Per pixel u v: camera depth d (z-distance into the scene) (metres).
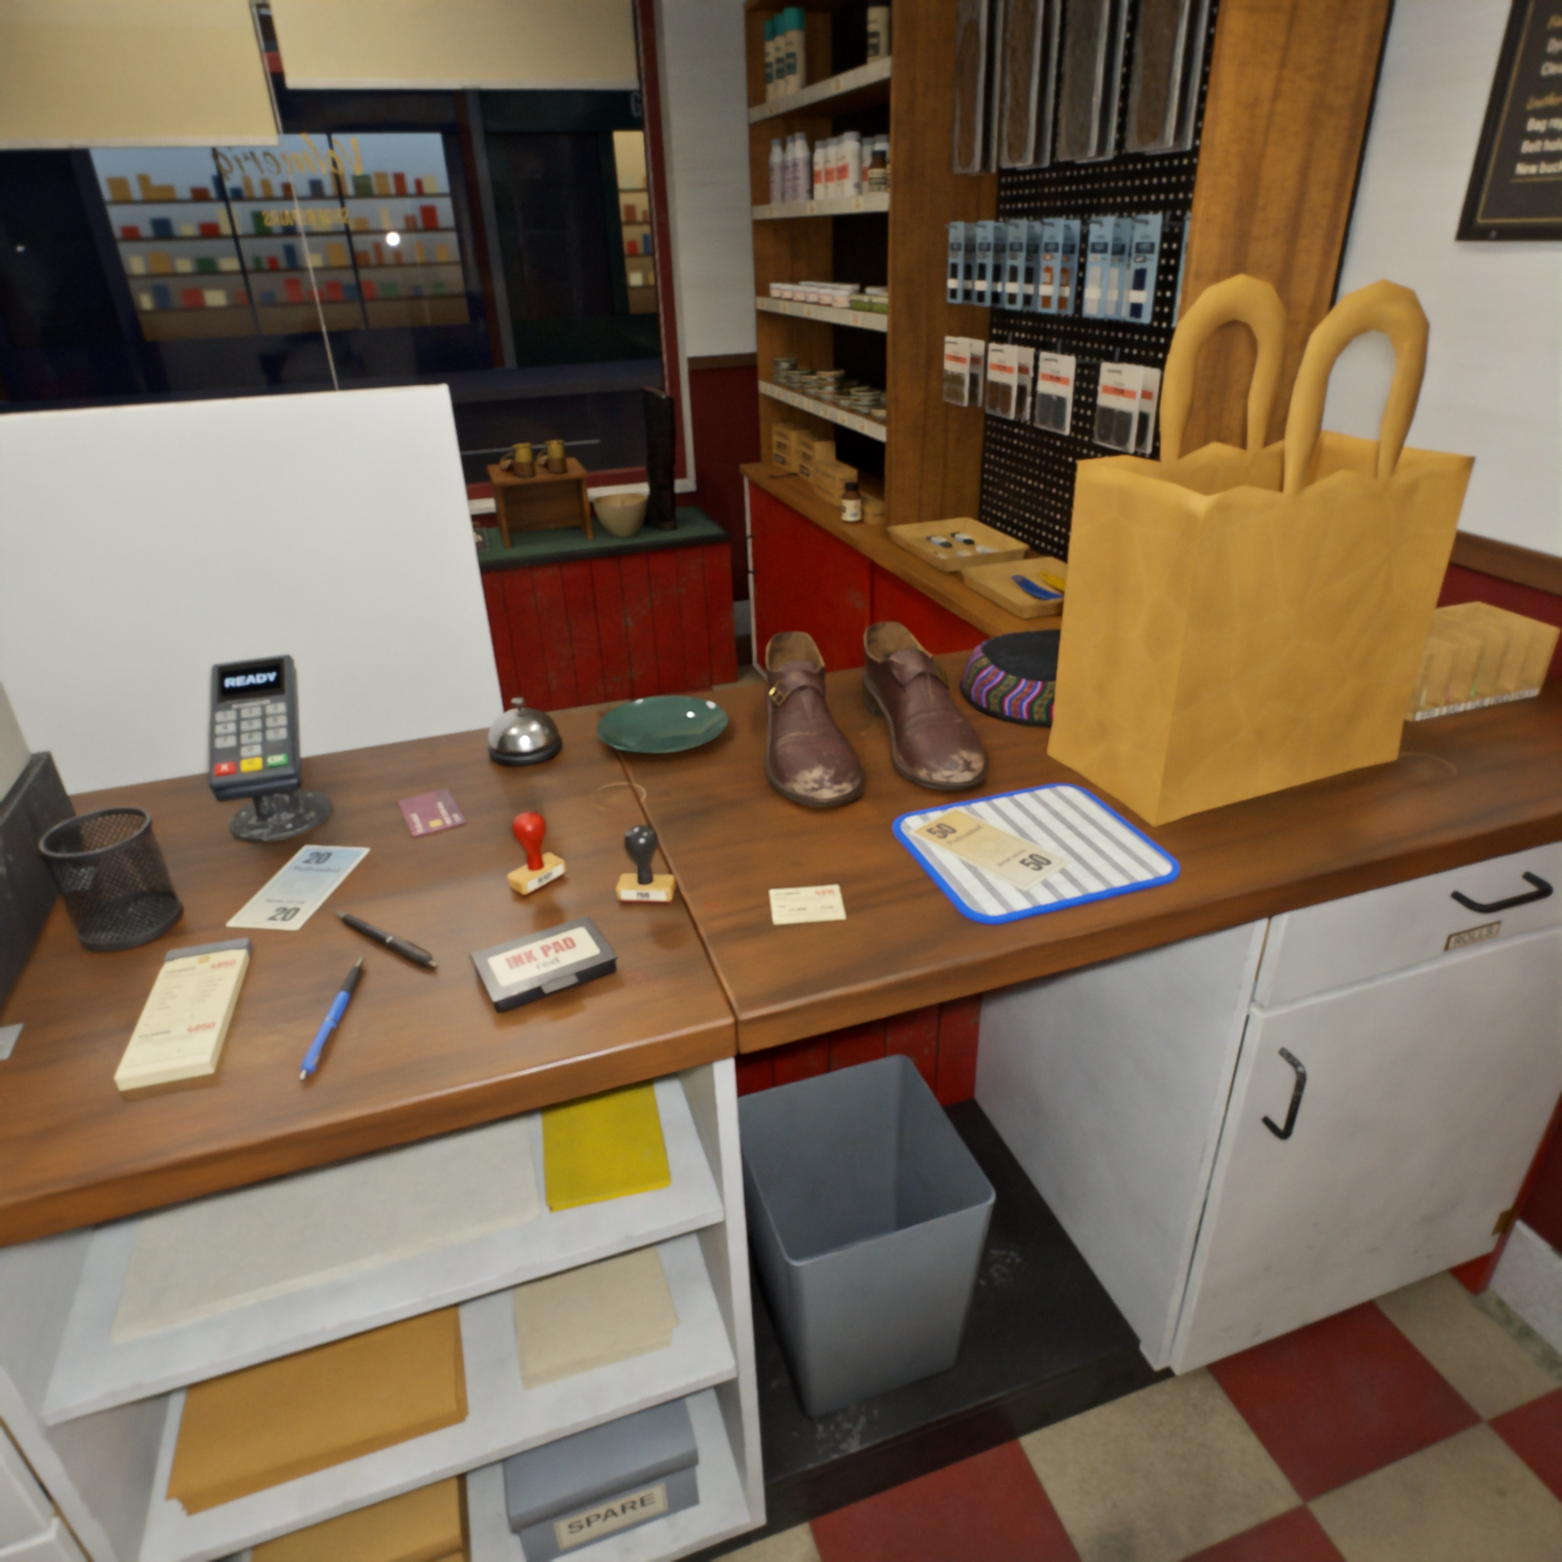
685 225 3.449
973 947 0.852
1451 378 1.366
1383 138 1.398
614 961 0.833
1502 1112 1.325
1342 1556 1.255
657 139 3.415
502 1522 1.209
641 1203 0.974
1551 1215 1.441
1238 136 1.339
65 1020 0.807
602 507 3.388
